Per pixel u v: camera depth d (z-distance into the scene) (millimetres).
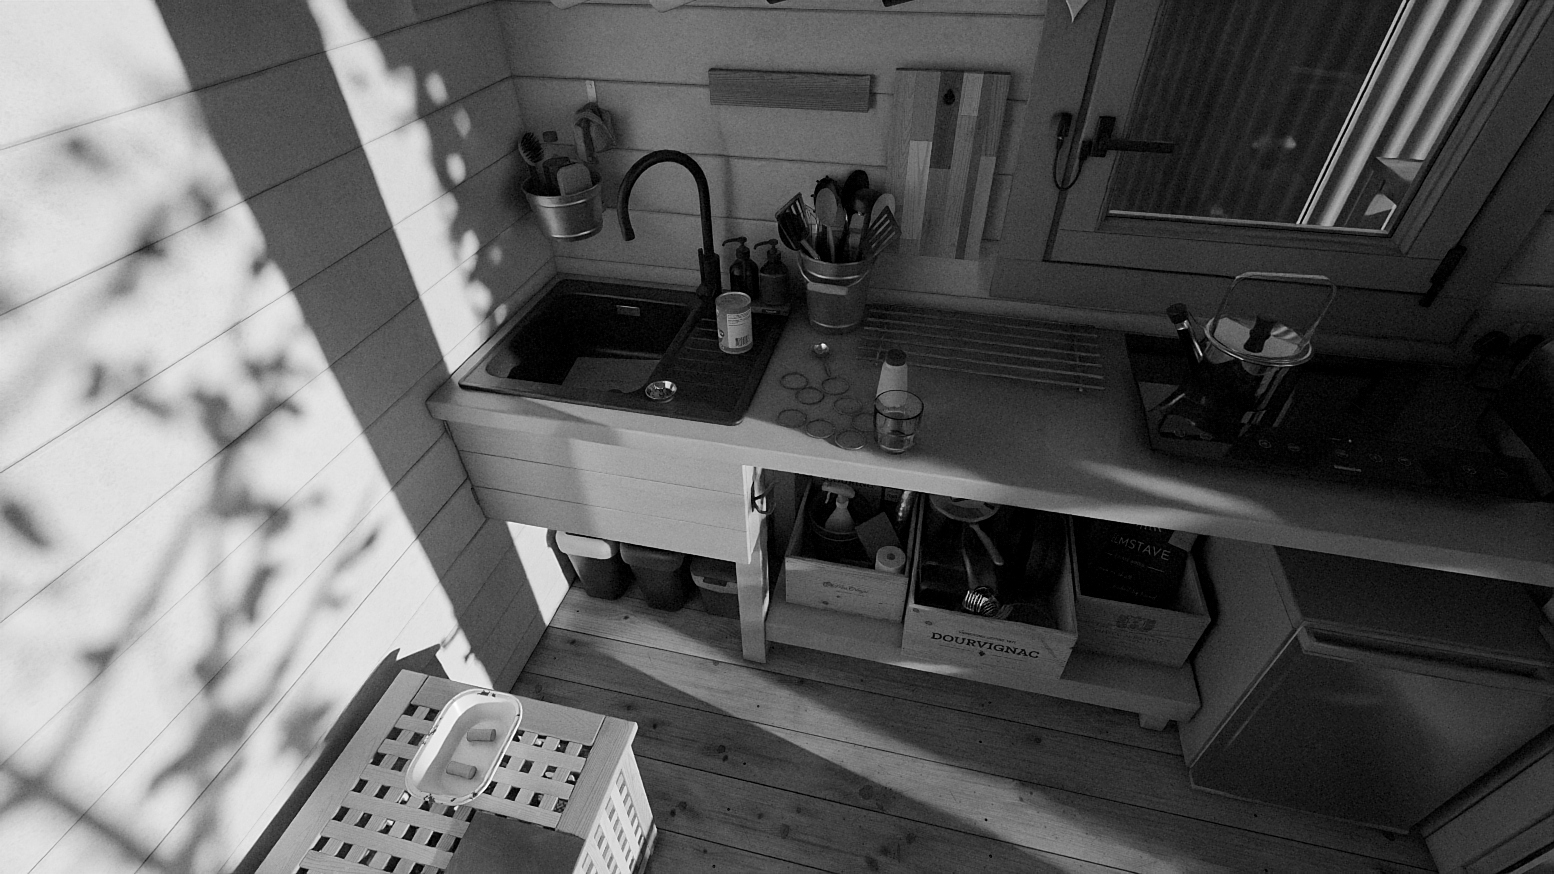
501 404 1392
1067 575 1696
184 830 1032
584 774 1227
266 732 1148
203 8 902
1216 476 1210
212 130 934
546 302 1695
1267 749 1490
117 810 936
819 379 1446
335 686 1281
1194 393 1286
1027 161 1390
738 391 1413
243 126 974
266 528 1098
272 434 1085
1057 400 1381
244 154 981
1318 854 1567
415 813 1181
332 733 1291
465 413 1398
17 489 782
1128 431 1306
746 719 1827
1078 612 1675
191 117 906
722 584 1905
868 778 1707
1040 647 1614
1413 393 1278
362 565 1307
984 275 1578
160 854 1001
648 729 1808
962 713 1833
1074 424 1323
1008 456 1256
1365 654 1253
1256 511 1145
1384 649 1283
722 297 1489
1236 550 1597
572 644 2006
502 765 1528
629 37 1432
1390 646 1275
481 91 1451
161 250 892
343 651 1288
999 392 1404
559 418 1355
